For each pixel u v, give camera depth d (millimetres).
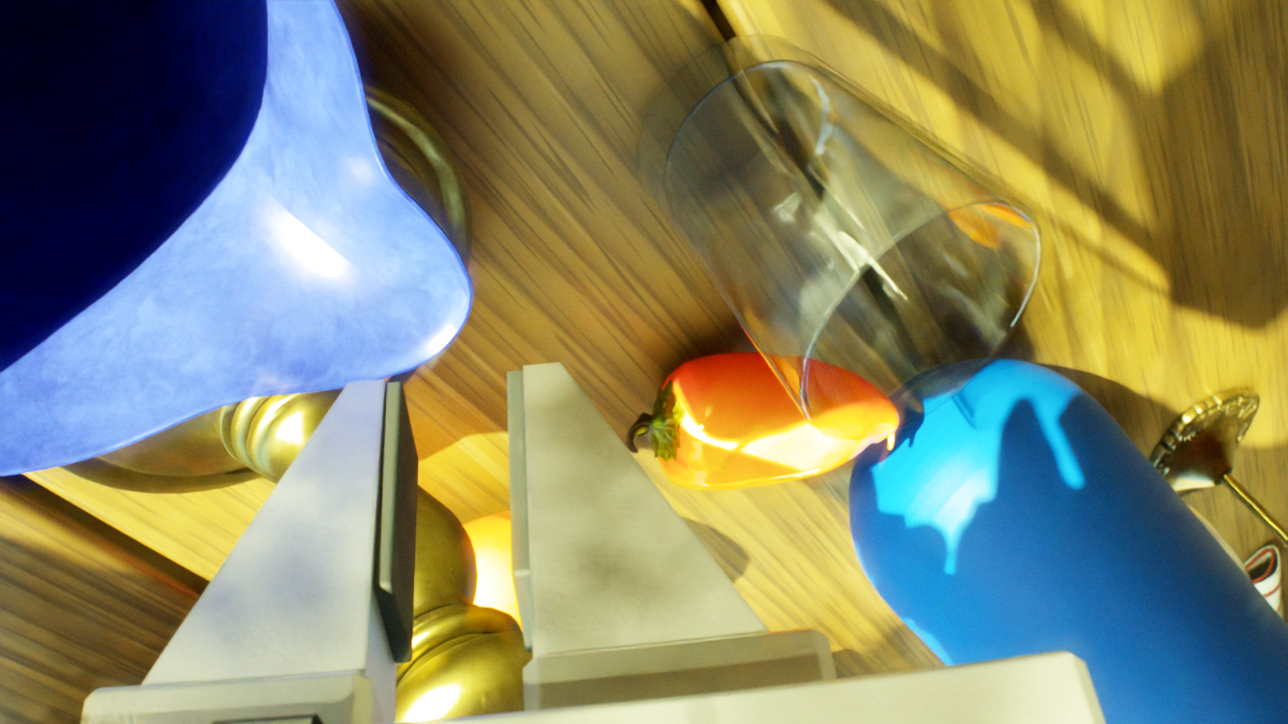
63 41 268
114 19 265
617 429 486
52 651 411
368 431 173
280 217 226
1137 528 483
